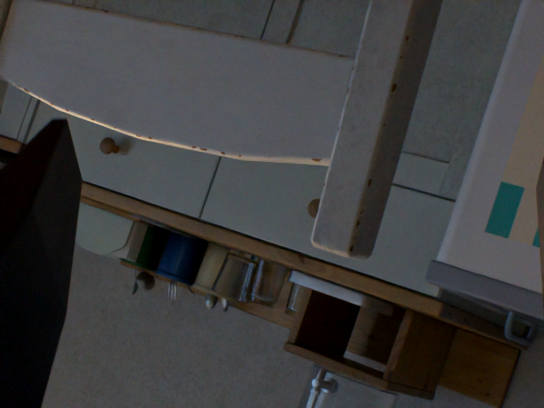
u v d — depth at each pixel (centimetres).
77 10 80.0
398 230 190.1
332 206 64.5
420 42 63.3
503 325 208.0
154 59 75.1
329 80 66.1
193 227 214.9
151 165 223.8
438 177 187.9
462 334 224.5
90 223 248.6
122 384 273.1
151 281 262.1
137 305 275.6
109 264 283.3
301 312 218.2
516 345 212.5
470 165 163.7
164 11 231.4
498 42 186.5
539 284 153.6
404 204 190.4
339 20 206.5
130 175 226.4
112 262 282.9
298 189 203.1
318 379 207.6
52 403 284.5
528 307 153.9
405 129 64.4
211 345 260.8
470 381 221.4
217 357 259.2
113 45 77.6
